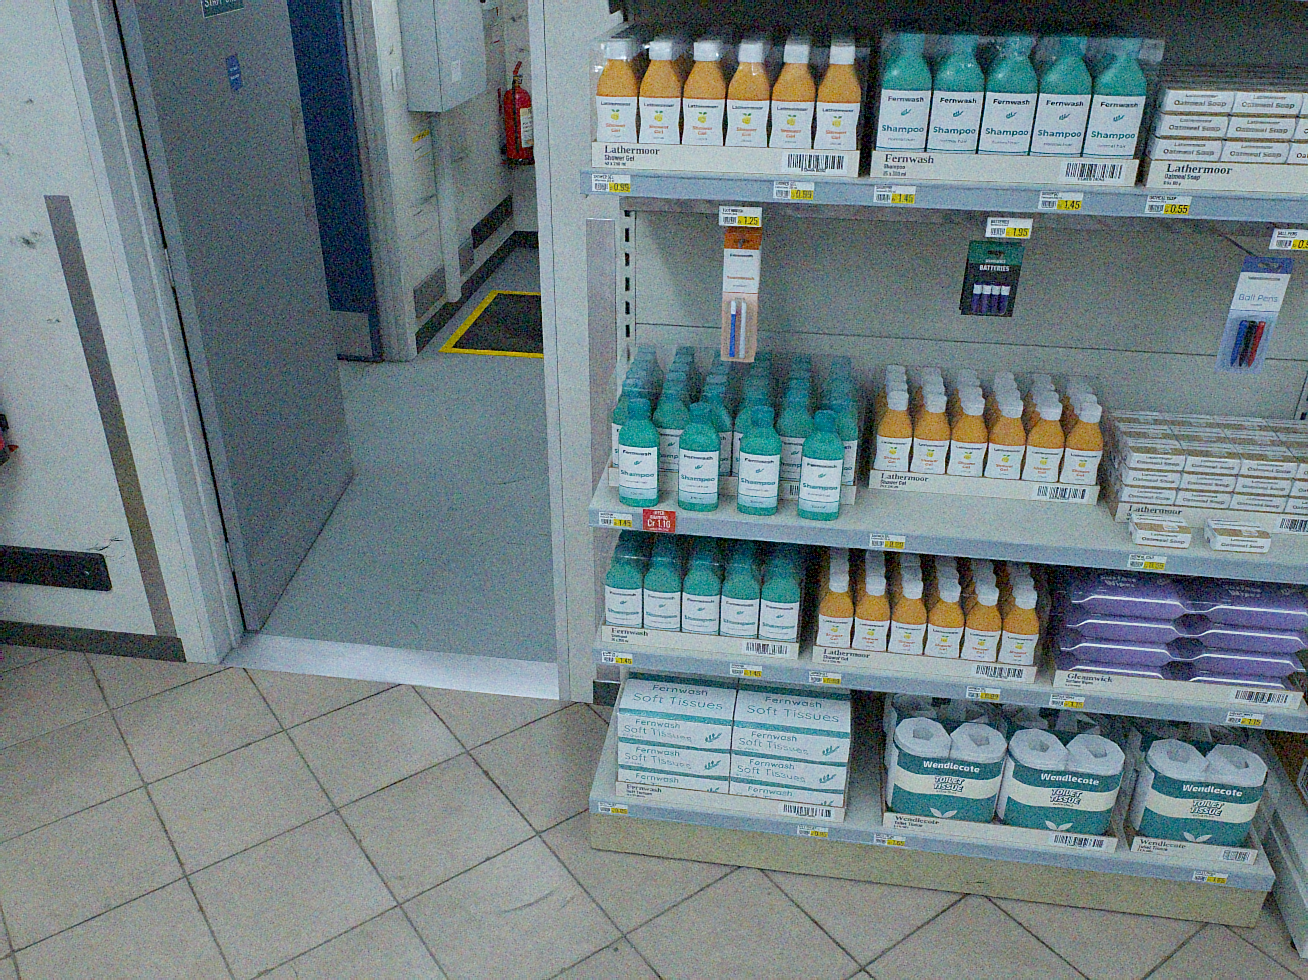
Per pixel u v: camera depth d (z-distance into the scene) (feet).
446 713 9.207
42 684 9.530
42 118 7.606
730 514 6.712
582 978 6.966
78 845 7.925
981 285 6.033
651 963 7.065
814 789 7.342
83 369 8.526
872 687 7.085
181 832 8.037
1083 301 6.914
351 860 7.809
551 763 8.683
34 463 9.031
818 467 6.469
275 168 10.265
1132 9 6.115
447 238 16.922
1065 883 7.354
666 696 7.451
